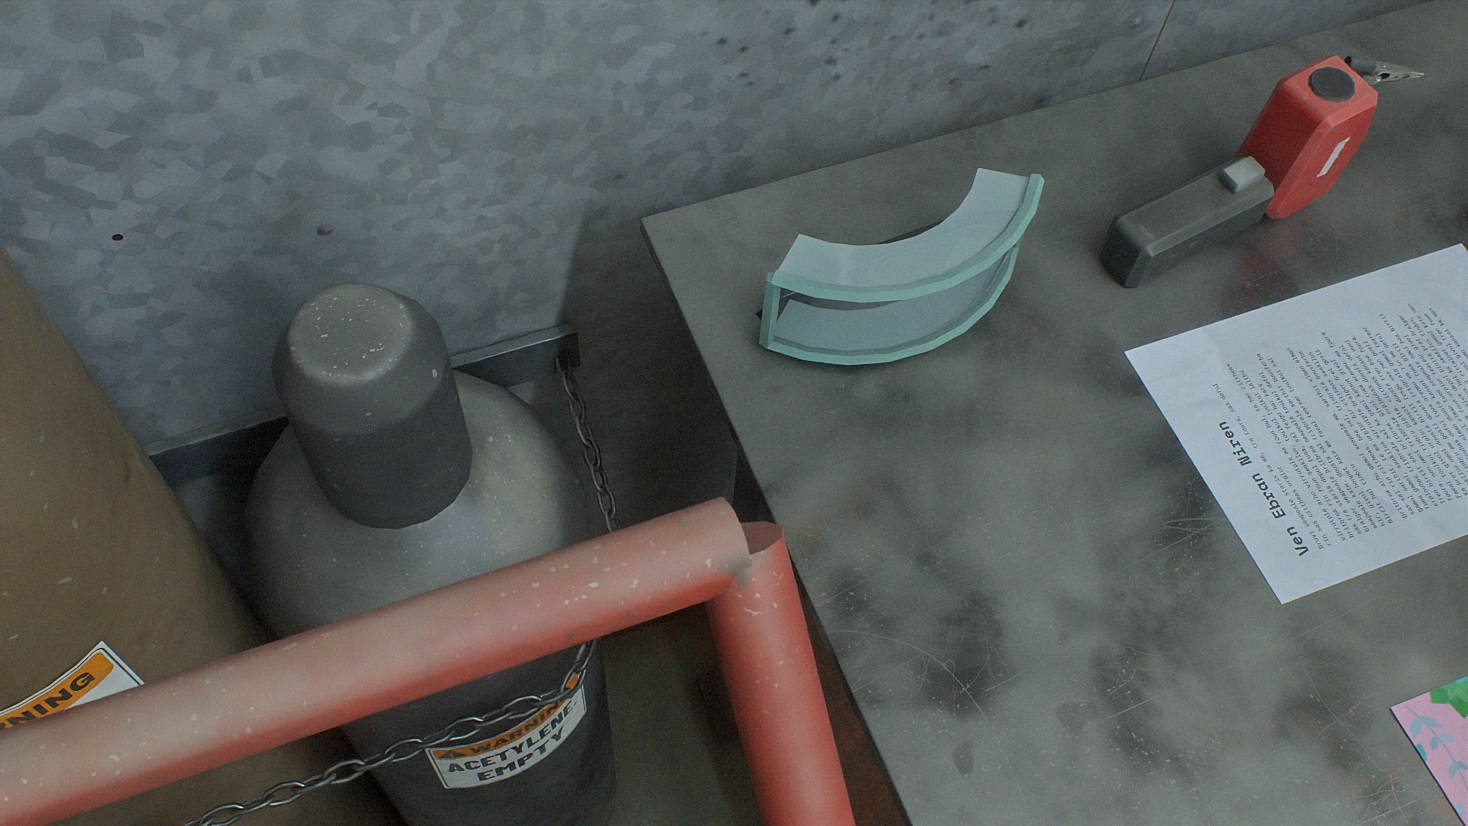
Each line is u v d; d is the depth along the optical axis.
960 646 0.705
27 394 0.591
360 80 0.754
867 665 0.698
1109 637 0.711
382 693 0.326
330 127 0.775
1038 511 0.746
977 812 0.663
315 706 0.321
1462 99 0.914
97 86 0.693
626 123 0.864
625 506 1.334
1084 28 0.958
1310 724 0.693
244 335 0.901
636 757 1.533
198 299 0.855
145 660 0.759
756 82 0.877
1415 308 0.825
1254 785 0.676
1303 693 0.701
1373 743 0.689
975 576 0.725
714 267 0.817
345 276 0.889
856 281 0.734
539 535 0.853
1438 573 0.738
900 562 0.727
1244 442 0.773
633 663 1.587
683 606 0.346
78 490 0.645
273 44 0.711
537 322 1.014
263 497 0.854
